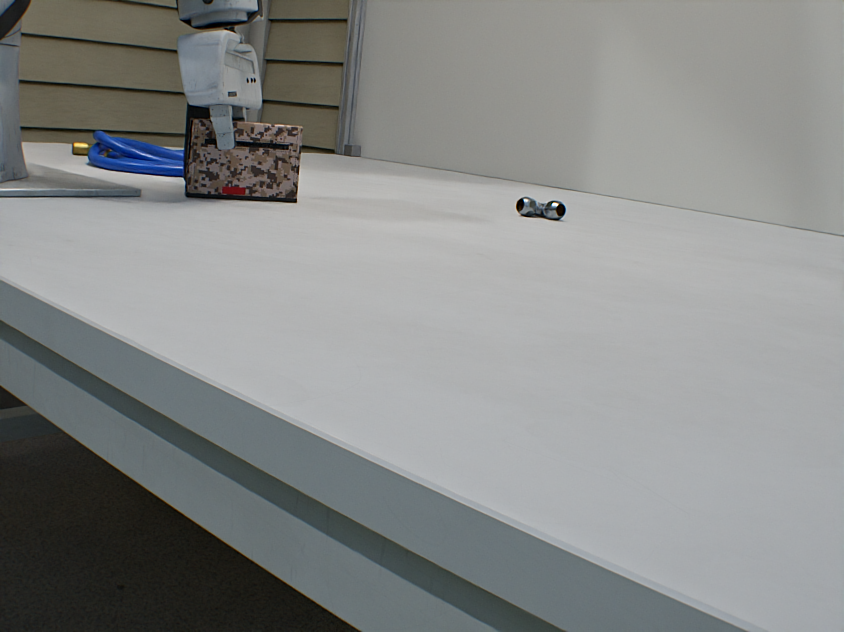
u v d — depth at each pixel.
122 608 1.506
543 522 0.266
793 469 0.327
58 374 0.493
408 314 0.529
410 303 0.560
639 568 0.241
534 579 0.260
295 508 0.352
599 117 1.709
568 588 0.252
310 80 2.351
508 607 0.280
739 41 1.503
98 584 1.573
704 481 0.309
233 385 0.367
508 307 0.577
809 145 1.431
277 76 2.439
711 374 0.457
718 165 1.546
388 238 0.834
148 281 0.547
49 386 0.502
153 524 1.828
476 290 0.624
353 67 2.137
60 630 1.417
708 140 1.556
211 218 0.852
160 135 2.376
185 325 0.453
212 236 0.745
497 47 1.867
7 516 1.779
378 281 0.621
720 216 1.519
